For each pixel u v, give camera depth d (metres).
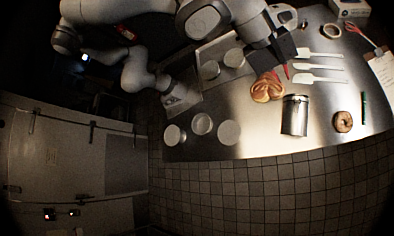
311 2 1.130
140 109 2.704
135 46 0.542
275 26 0.199
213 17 0.199
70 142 1.263
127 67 0.524
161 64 2.634
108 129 1.782
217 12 0.191
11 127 0.663
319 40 0.437
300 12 0.499
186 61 0.898
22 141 0.752
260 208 1.140
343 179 0.755
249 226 1.141
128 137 1.998
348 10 0.292
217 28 0.215
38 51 1.650
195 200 1.570
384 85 0.227
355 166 0.707
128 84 0.519
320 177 0.898
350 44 0.339
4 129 0.576
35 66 1.827
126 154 1.902
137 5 0.247
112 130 1.834
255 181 1.244
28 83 1.675
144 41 2.094
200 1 0.183
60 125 1.190
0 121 0.531
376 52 0.238
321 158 0.935
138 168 2.017
